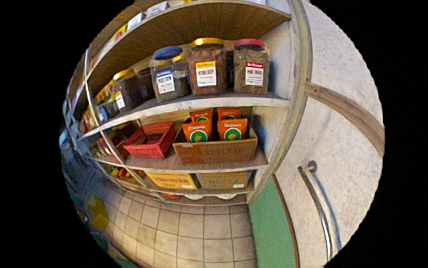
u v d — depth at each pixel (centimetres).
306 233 12.9
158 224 68.5
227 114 56.4
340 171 9.8
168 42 28.5
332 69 7.9
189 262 36.3
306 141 23.5
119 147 44.6
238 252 49.1
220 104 26.8
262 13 9.8
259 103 26.8
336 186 10.0
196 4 6.7
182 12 9.1
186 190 70.1
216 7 9.2
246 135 59.9
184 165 48.6
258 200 63.8
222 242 60.2
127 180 68.9
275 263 15.6
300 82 21.1
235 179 60.5
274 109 40.5
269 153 45.6
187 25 17.8
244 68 26.7
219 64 25.0
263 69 25.8
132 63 33.5
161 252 38.5
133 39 11.5
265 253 30.5
